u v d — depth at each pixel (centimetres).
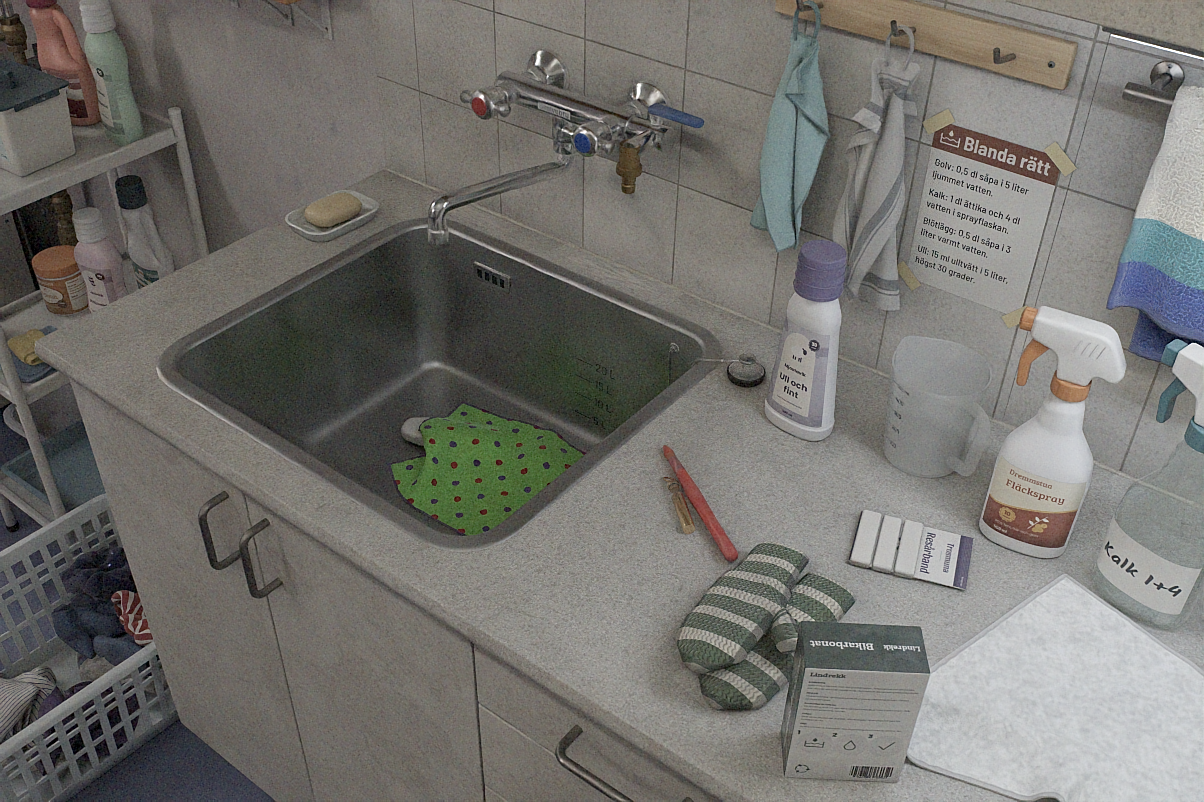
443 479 161.1
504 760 125.6
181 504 146.8
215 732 184.0
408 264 170.3
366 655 134.3
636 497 124.2
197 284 155.1
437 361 181.3
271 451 128.7
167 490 147.5
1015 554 118.5
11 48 224.3
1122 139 111.2
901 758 94.9
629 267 160.0
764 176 131.3
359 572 125.1
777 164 129.5
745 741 100.2
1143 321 113.4
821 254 120.3
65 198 245.1
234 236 221.4
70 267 219.6
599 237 160.9
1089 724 101.7
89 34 194.6
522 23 150.8
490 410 173.9
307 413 164.7
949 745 99.8
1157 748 99.5
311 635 141.3
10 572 206.5
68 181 194.4
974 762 98.5
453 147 170.3
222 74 198.5
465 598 112.4
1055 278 122.5
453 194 137.1
